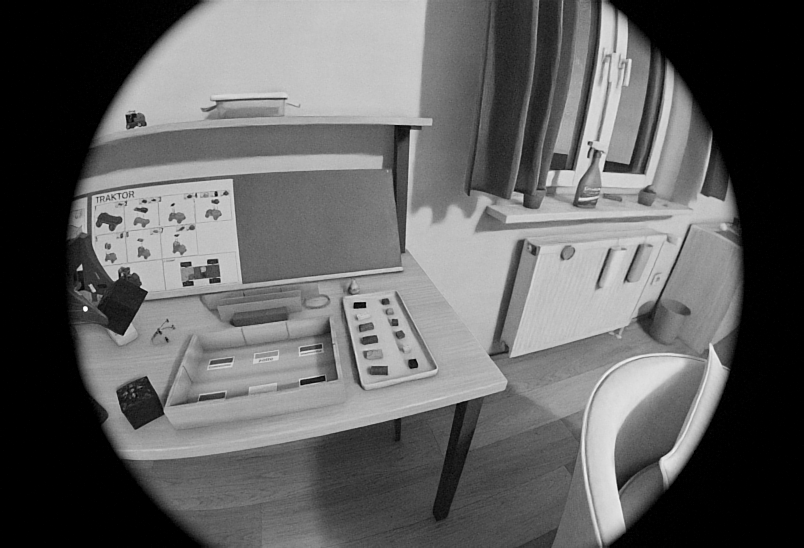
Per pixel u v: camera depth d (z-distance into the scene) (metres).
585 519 0.383
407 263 0.986
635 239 1.328
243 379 0.527
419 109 0.911
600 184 1.146
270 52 0.723
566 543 0.450
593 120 1.241
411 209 1.065
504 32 0.692
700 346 1.631
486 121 0.806
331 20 0.727
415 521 0.920
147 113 0.689
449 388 0.538
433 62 0.855
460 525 0.909
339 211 0.878
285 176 0.835
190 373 0.506
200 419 0.431
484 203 1.143
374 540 0.862
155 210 0.736
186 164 0.785
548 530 0.878
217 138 0.782
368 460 1.111
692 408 0.488
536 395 1.409
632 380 0.581
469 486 1.030
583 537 0.376
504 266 1.329
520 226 1.249
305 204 0.851
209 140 0.777
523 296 1.295
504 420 1.286
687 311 1.672
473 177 0.877
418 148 0.969
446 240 1.172
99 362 0.523
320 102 0.821
